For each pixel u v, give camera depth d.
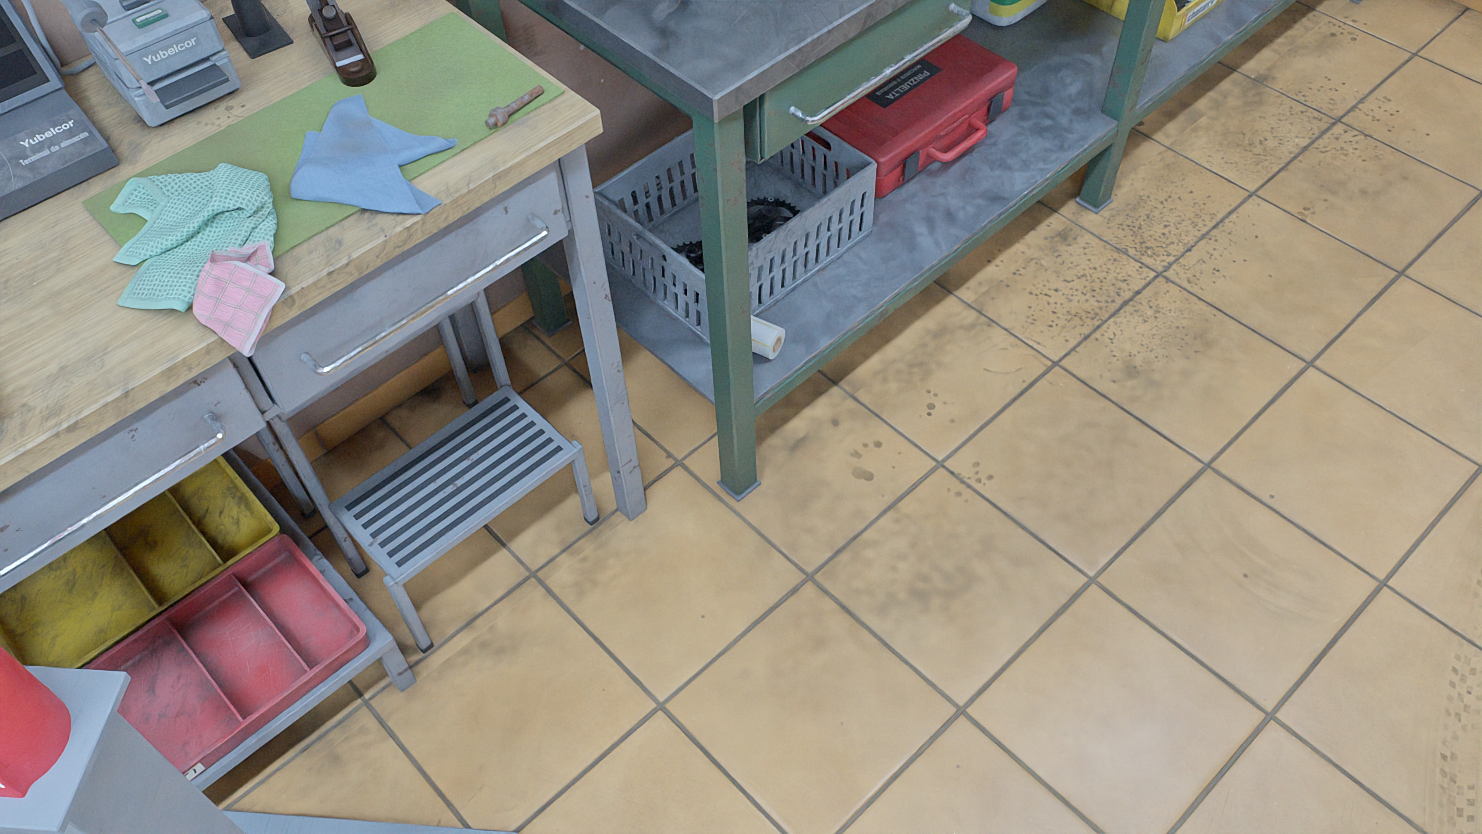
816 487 2.203
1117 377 2.336
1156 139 2.752
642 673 1.991
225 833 1.297
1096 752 1.885
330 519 1.973
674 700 1.960
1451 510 2.131
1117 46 2.573
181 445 1.325
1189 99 2.832
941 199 2.306
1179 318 2.422
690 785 1.874
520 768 1.899
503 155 1.417
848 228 2.186
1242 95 2.834
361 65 1.505
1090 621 2.022
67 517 1.274
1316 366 2.338
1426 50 2.911
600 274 1.696
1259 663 1.967
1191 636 2.000
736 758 1.898
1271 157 2.701
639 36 1.549
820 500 2.186
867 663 1.989
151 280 1.290
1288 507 2.145
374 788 1.888
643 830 1.834
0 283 1.314
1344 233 2.550
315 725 1.953
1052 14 2.649
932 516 2.158
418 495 1.943
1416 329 2.384
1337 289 2.455
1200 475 2.194
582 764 1.900
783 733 1.920
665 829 1.834
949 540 2.126
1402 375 2.316
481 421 2.030
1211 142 2.738
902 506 2.172
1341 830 1.802
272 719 1.782
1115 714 1.922
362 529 1.907
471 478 1.958
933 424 2.281
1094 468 2.209
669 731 1.928
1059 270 2.513
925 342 2.405
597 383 1.881
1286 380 2.318
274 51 1.554
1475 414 2.255
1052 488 2.186
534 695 1.973
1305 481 2.177
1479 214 2.571
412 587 2.103
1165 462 2.212
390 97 1.484
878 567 2.098
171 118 1.465
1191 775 1.859
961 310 2.454
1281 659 1.970
